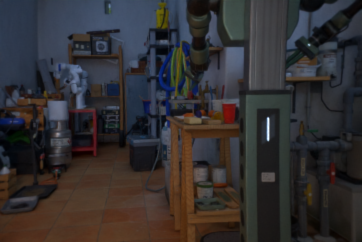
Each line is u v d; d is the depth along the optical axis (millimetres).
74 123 6675
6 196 3161
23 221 2603
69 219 2606
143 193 3237
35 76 6273
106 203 2957
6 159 3605
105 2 6677
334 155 2394
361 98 2810
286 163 1275
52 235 2328
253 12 1253
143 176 3899
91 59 6646
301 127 2210
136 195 3176
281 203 1283
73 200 3065
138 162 4145
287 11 1258
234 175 2717
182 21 4742
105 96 6212
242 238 1348
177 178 2378
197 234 2294
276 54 1265
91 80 6669
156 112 5102
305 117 2763
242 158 1316
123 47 6711
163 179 3752
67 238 2271
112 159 4961
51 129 4361
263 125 1261
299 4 1364
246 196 1278
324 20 2736
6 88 4784
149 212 2715
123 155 5276
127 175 3959
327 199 2242
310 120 2769
